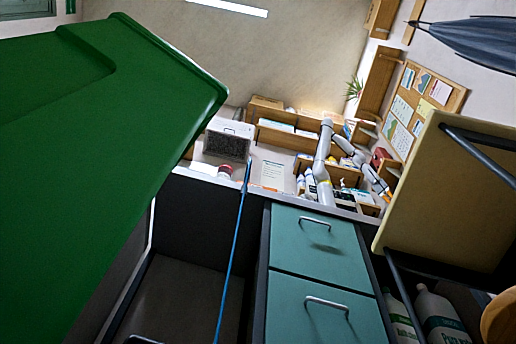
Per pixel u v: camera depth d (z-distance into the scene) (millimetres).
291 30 2257
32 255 219
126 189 316
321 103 2407
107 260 251
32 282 207
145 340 599
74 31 508
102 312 799
